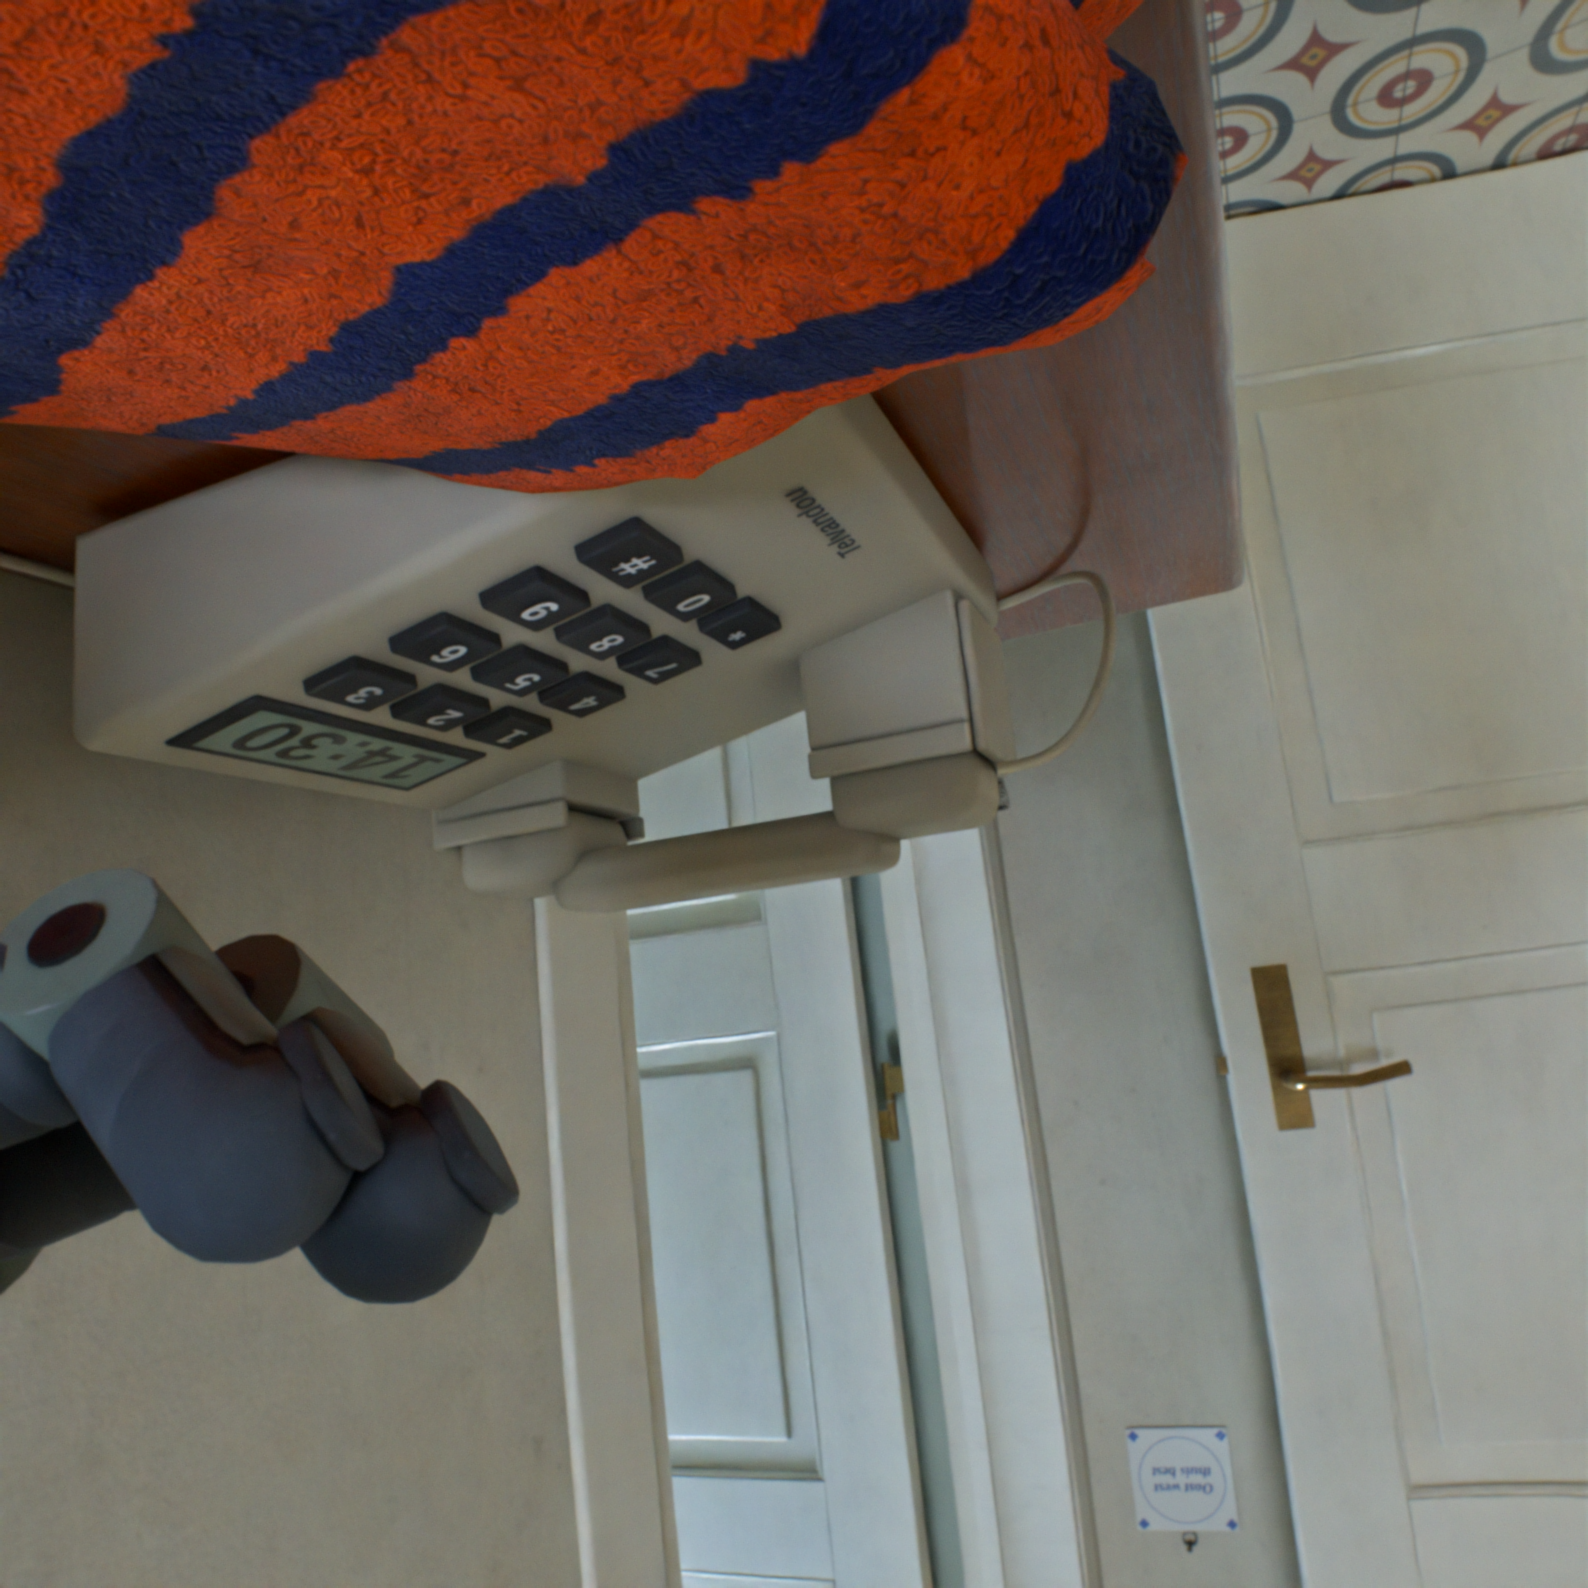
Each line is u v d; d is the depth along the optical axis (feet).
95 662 0.930
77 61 0.277
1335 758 4.402
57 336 0.394
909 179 0.340
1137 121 0.361
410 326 0.415
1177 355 0.918
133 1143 0.234
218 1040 0.249
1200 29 0.597
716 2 0.286
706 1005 5.276
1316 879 4.336
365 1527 1.318
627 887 1.266
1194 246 0.779
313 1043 0.252
